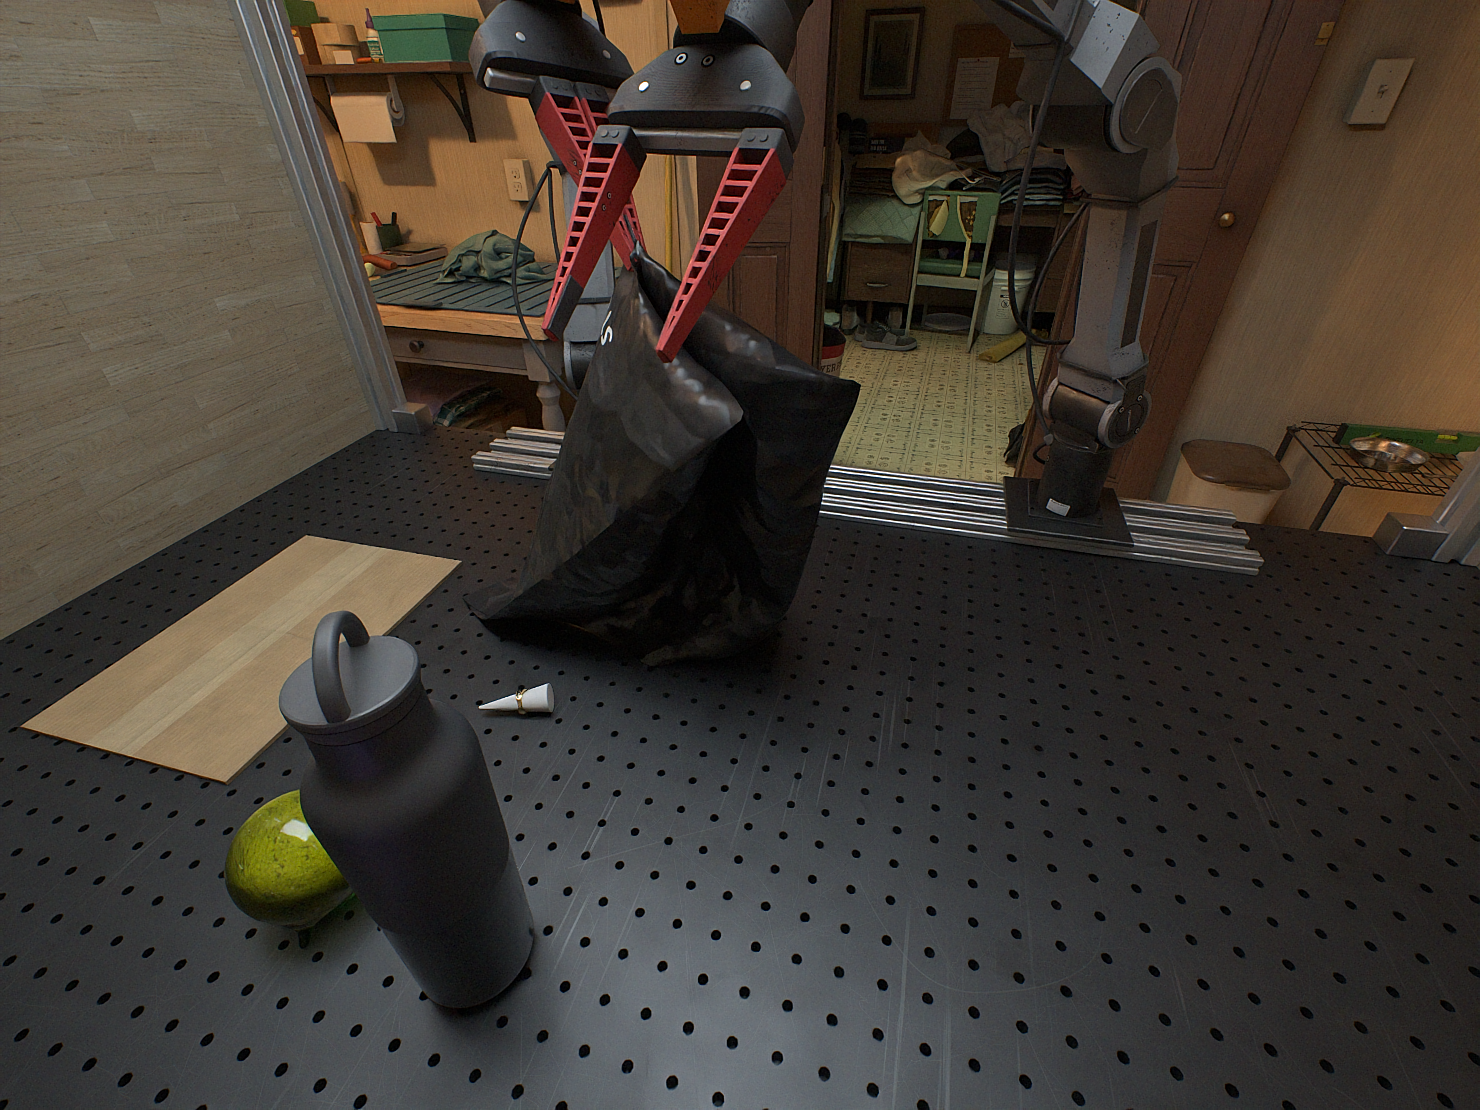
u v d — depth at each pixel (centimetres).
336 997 38.0
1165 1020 37.1
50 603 67.2
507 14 41.1
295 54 79.0
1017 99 369.2
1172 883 43.0
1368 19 142.4
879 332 386.8
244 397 83.1
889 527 78.8
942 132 388.5
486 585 70.2
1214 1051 35.5
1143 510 78.2
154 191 70.6
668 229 201.3
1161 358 178.6
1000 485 82.8
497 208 223.4
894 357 372.9
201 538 78.4
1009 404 314.2
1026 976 38.5
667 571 61.8
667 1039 36.1
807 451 41.8
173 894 43.1
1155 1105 33.6
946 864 44.1
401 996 38.0
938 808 47.9
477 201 224.2
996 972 38.7
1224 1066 34.9
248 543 77.4
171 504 76.7
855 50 380.0
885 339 381.8
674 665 59.9
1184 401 180.5
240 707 55.8
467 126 210.0
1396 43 143.1
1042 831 46.1
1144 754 51.3
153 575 72.3
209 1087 34.7
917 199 355.4
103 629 65.0
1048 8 43.7
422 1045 36.0
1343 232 162.1
